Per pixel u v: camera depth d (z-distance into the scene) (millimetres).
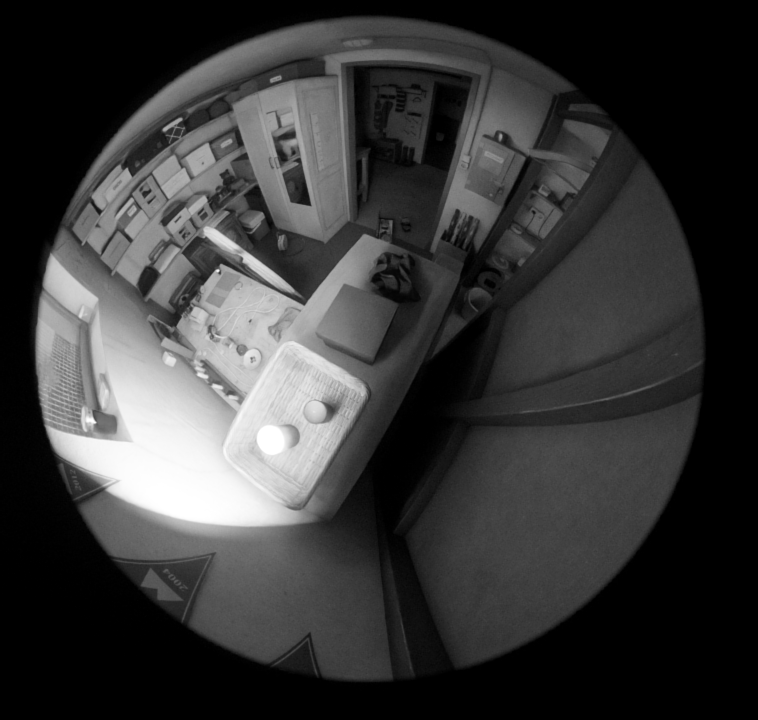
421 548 364
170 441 336
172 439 351
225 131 993
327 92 680
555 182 729
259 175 1436
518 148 696
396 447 1447
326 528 440
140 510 98
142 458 201
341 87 683
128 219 555
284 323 1011
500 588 105
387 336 622
